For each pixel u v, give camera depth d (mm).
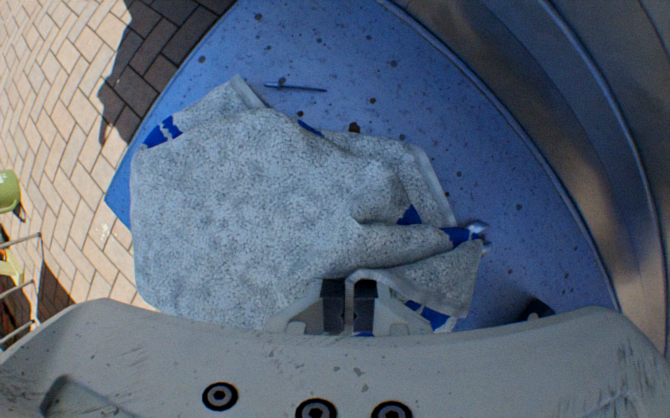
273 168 128
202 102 134
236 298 126
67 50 735
